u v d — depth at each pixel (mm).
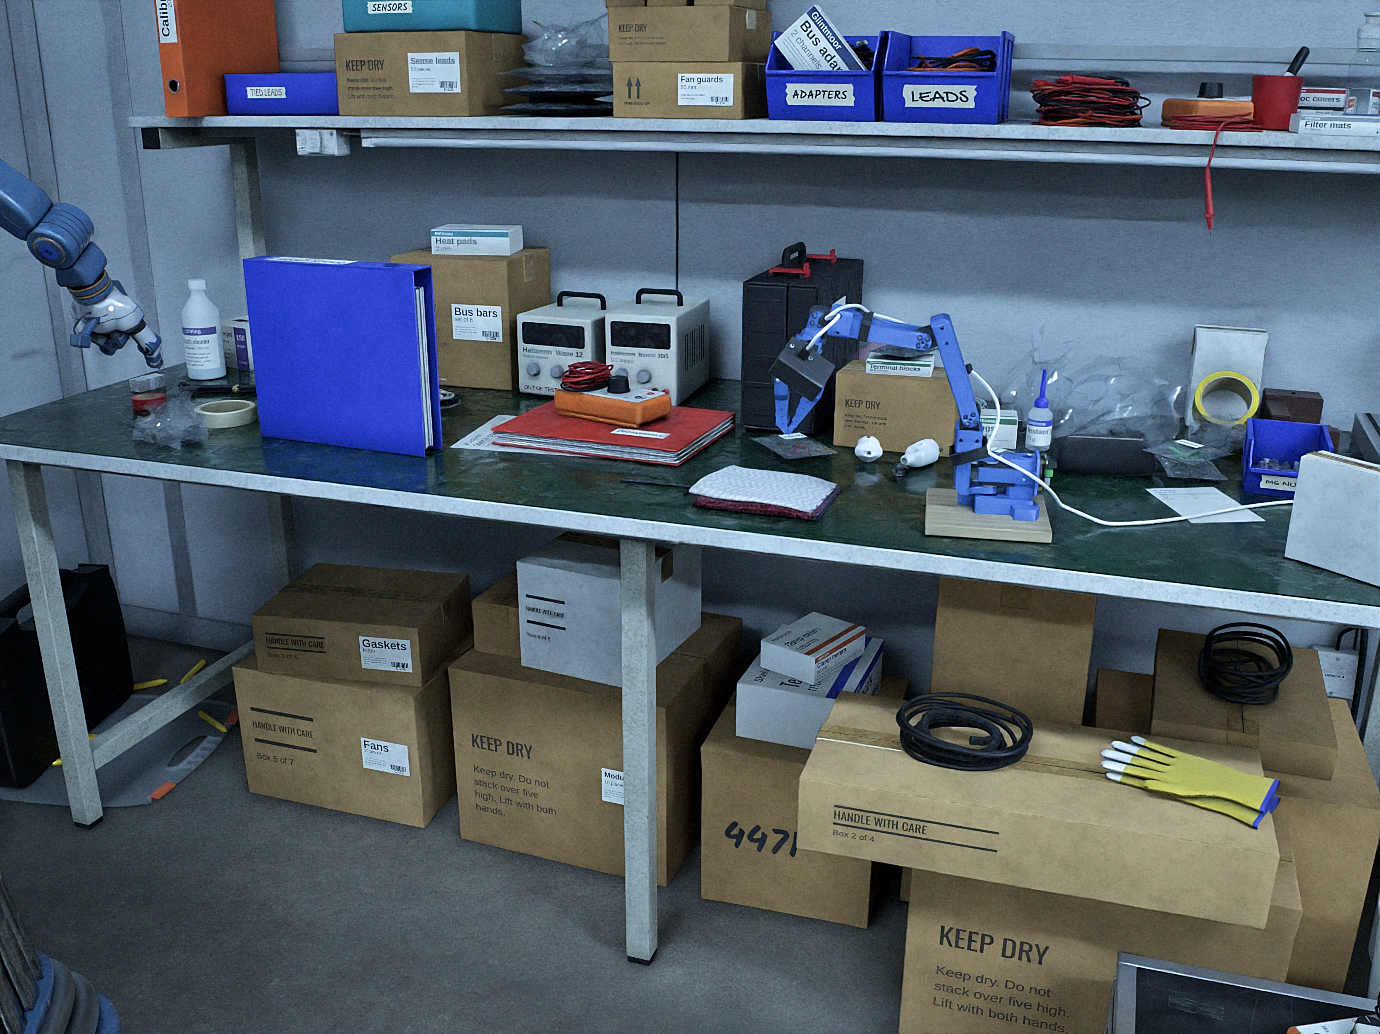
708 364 2371
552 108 2088
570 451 1931
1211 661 1960
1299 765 1796
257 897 2169
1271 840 1506
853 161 2253
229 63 2329
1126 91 1886
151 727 2488
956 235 2236
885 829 1632
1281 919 1565
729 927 2105
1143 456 1830
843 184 2272
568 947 2053
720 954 2039
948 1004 1769
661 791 2148
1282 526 1633
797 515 1645
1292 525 1507
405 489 1762
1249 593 1422
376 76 2160
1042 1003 1716
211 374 2407
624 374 2181
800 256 2160
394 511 2821
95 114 2750
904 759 1693
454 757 2471
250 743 2449
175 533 3053
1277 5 1959
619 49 2023
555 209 2468
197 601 3103
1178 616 2321
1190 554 1533
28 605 2955
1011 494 1620
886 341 1573
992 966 1724
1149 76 2053
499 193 2496
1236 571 1479
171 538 3062
